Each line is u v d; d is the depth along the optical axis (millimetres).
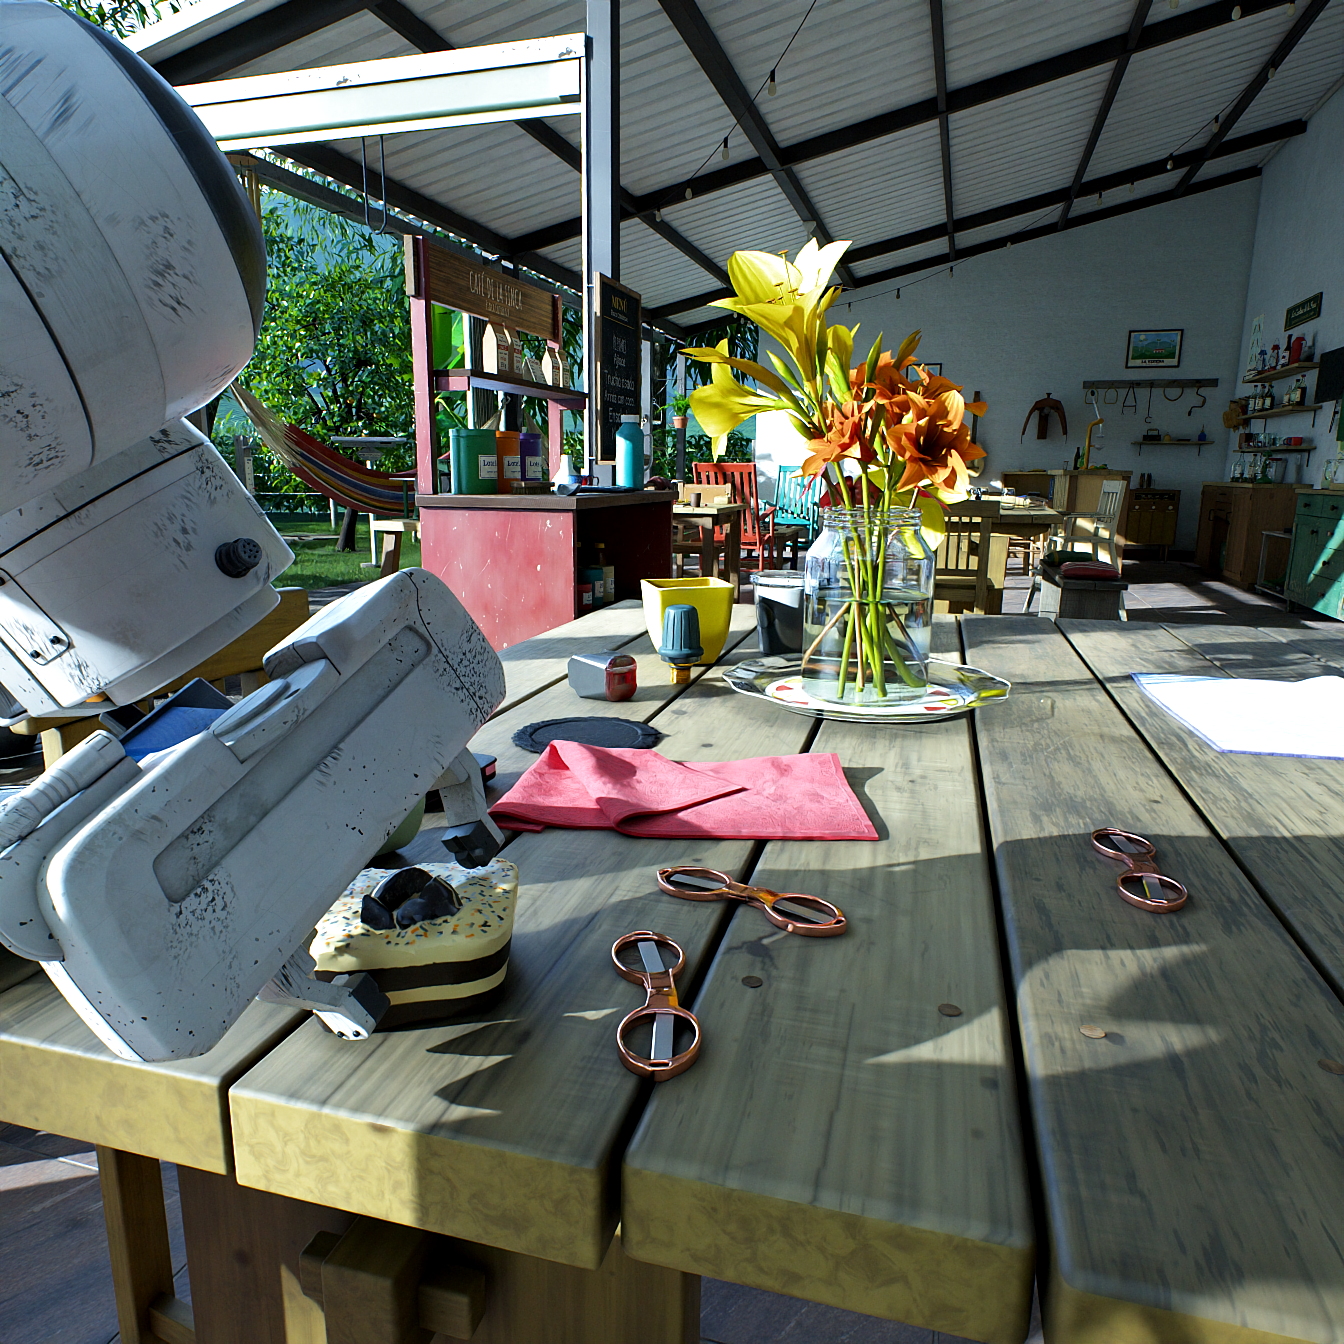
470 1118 318
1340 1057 350
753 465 7202
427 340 2771
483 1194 310
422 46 4374
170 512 286
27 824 270
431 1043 359
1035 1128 318
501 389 3250
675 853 538
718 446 923
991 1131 314
